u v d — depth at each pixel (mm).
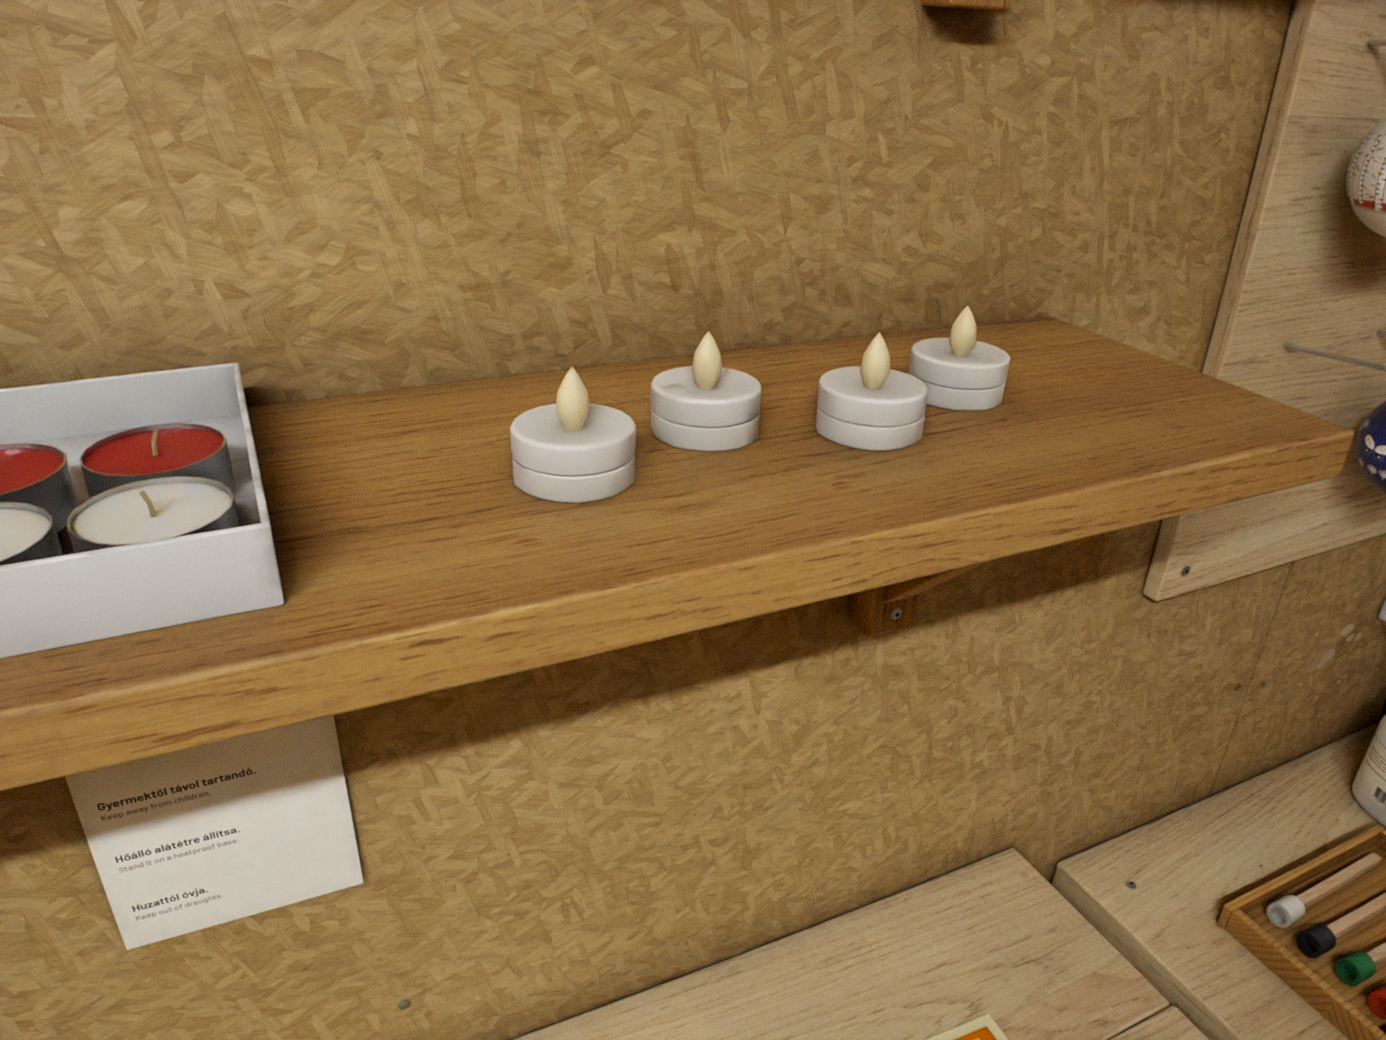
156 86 303
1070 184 480
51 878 402
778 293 435
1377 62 519
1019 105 447
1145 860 761
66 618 216
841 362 422
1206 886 737
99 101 298
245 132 320
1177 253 533
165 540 219
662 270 406
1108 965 625
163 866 419
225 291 338
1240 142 519
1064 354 446
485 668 244
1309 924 696
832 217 430
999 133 449
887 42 406
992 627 601
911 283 464
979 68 430
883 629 525
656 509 291
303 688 224
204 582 226
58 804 390
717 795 557
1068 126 464
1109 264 514
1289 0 491
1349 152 540
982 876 691
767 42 384
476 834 493
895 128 425
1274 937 686
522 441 289
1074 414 375
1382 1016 622
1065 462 333
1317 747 891
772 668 533
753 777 564
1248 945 682
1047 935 646
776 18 381
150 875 418
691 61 374
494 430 341
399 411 355
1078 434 357
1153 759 760
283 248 340
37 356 321
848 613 540
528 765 488
